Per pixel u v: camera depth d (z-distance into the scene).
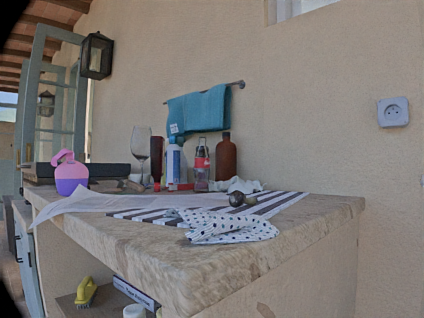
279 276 0.309
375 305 0.623
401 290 0.585
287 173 0.801
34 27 2.433
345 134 0.687
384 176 0.622
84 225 0.312
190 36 1.133
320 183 0.731
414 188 0.578
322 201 0.560
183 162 0.986
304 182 0.763
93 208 0.426
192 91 1.112
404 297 0.579
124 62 1.580
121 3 1.688
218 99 0.921
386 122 0.581
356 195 0.666
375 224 0.633
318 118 0.737
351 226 0.589
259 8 0.881
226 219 0.256
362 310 0.643
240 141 0.928
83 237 0.313
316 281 0.411
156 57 1.318
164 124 1.249
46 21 2.321
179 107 1.066
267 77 0.855
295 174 0.783
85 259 0.913
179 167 0.933
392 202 0.609
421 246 0.563
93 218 0.346
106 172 1.151
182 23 1.178
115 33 1.715
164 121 1.249
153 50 1.343
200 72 1.080
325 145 0.723
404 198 0.591
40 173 0.919
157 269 0.193
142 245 0.234
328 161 0.717
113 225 0.310
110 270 0.993
